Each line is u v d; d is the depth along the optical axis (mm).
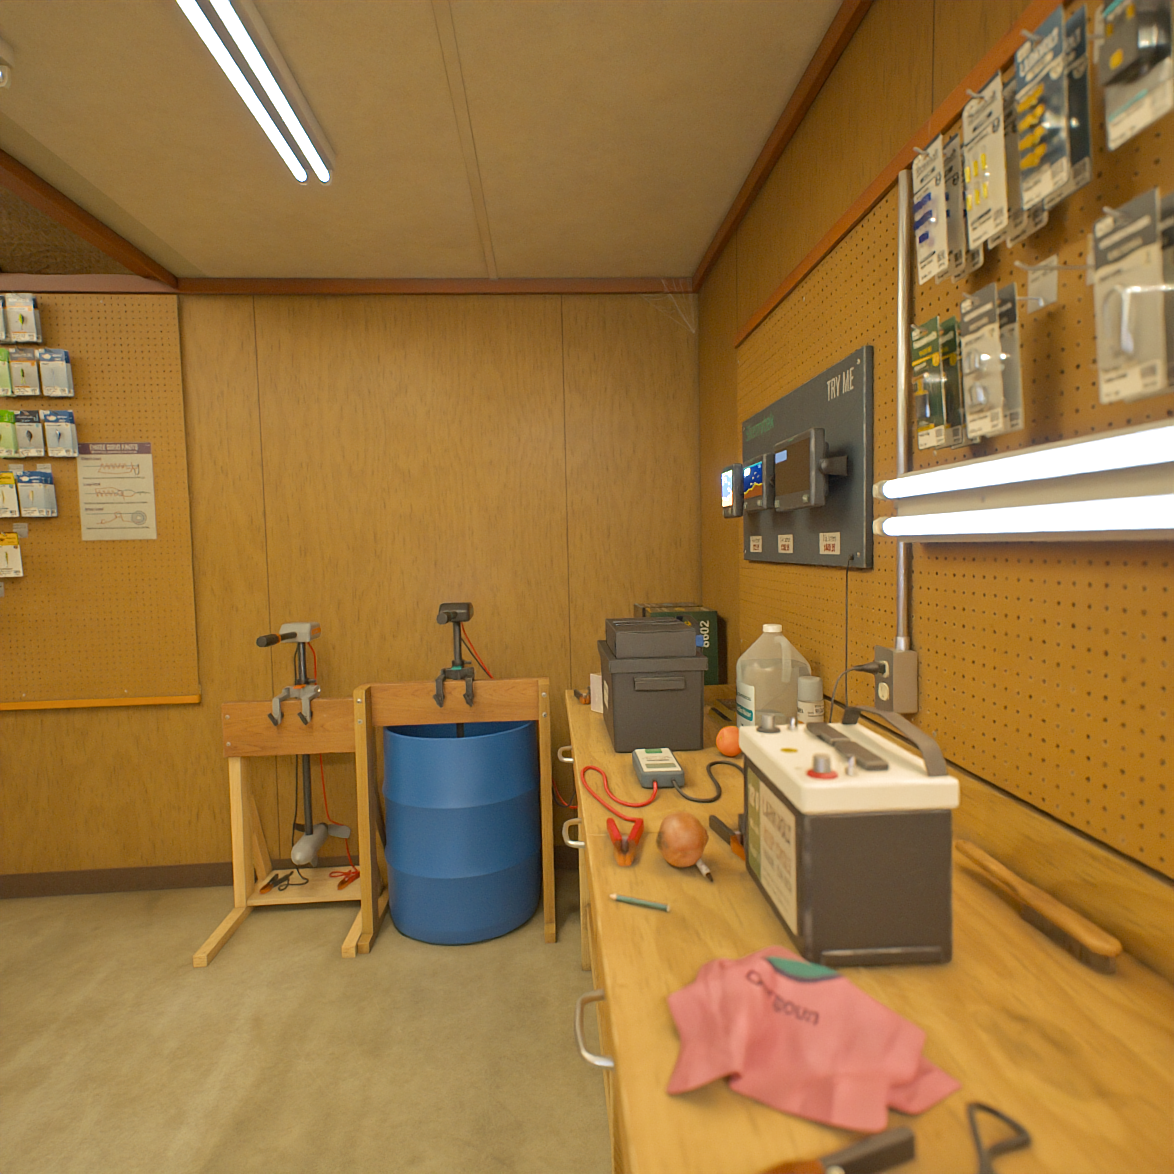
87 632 2950
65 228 2688
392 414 2993
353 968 2430
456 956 2482
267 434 2971
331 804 3063
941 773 809
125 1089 1925
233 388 2954
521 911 2638
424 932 2547
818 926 802
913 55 1284
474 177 2148
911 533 1123
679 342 3039
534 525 3047
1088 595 863
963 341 961
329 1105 1843
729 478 2085
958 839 1144
